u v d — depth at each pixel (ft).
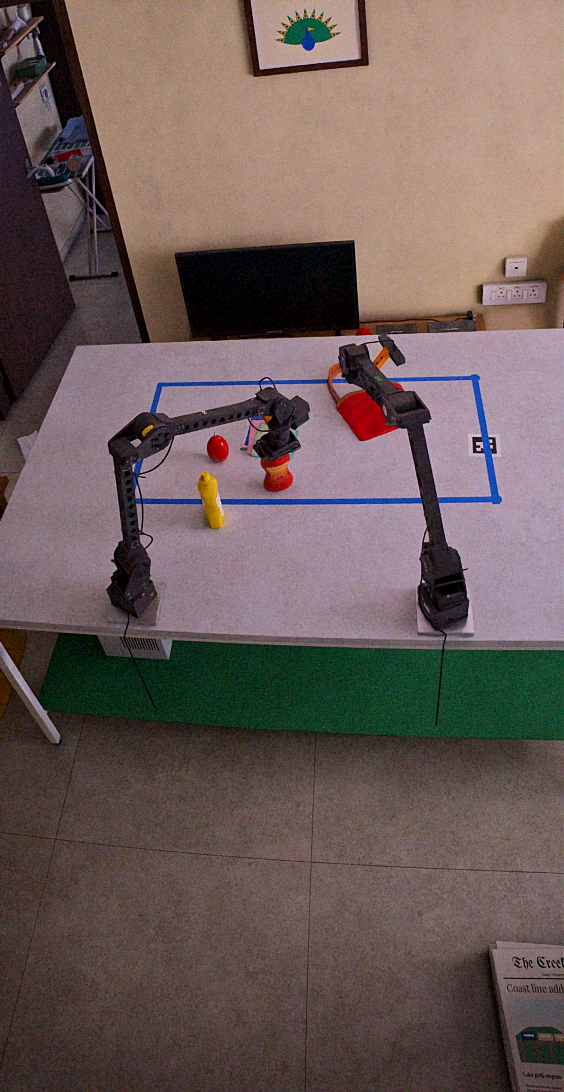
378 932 6.738
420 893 6.937
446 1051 5.983
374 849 7.329
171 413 8.863
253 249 10.307
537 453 7.477
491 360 8.662
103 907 7.277
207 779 8.190
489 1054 5.927
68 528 7.738
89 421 8.983
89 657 8.833
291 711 7.926
